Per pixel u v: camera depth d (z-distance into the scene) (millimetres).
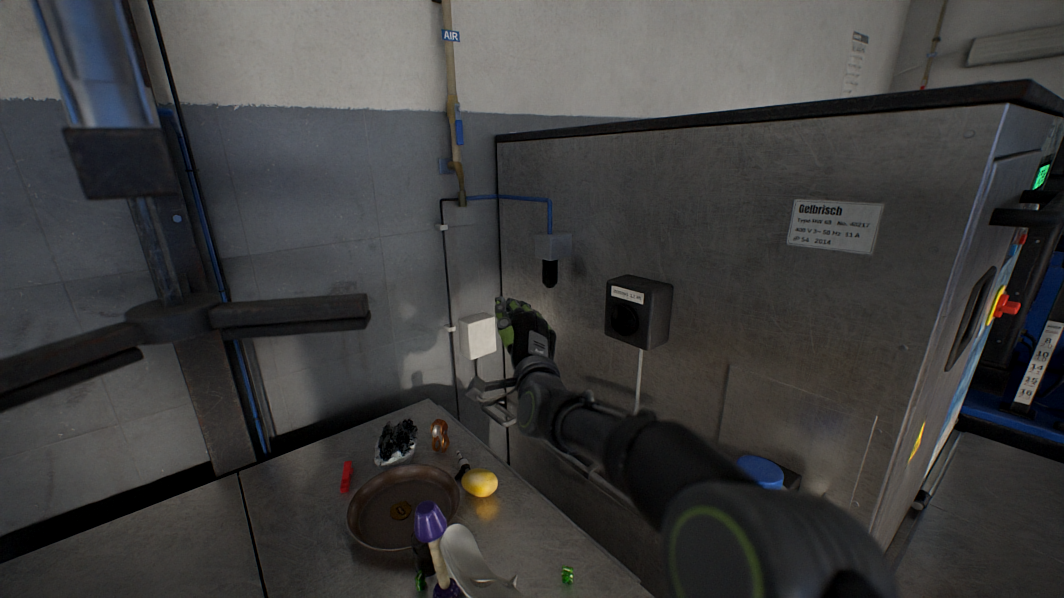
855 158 592
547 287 1184
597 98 1436
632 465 316
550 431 461
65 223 755
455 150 1113
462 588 554
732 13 1767
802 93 2320
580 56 1348
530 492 837
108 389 848
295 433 1099
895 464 655
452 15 1074
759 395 772
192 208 857
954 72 2851
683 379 898
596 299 1046
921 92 525
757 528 214
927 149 534
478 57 1143
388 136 1053
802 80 2283
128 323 441
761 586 205
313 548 734
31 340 766
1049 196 753
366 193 1055
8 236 718
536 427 497
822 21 2253
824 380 686
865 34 2628
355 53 964
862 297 622
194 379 847
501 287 1389
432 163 1140
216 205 879
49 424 808
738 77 1911
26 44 679
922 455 892
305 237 997
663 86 1621
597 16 1349
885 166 569
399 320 1197
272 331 482
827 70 2435
